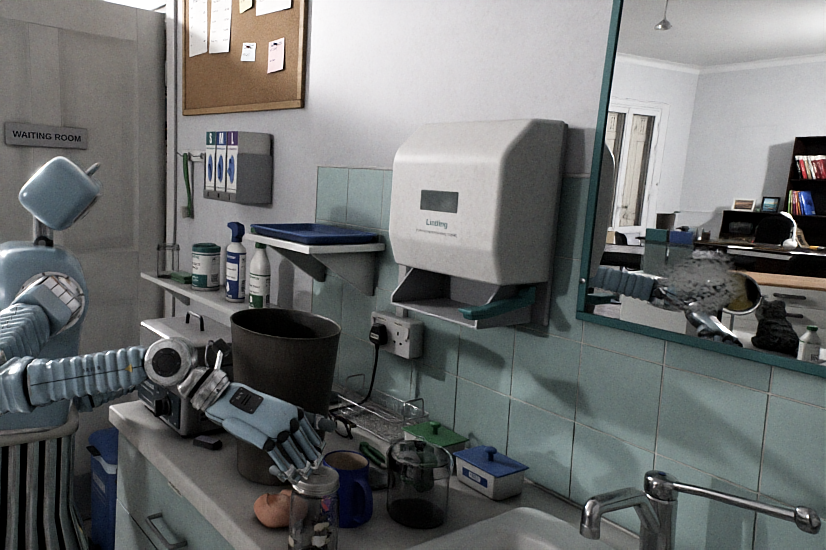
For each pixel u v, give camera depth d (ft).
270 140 7.092
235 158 6.935
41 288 4.180
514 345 4.619
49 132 8.466
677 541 3.825
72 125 8.660
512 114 4.593
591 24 4.123
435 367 5.240
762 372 3.444
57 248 4.805
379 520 3.977
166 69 9.196
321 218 6.392
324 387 4.247
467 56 4.897
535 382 4.493
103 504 8.422
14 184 8.342
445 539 3.765
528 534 3.885
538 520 4.034
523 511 4.124
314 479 3.461
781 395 3.390
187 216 8.753
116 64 8.861
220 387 3.209
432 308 4.645
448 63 5.047
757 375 3.462
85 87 8.673
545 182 4.151
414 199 4.513
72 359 3.229
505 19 4.622
